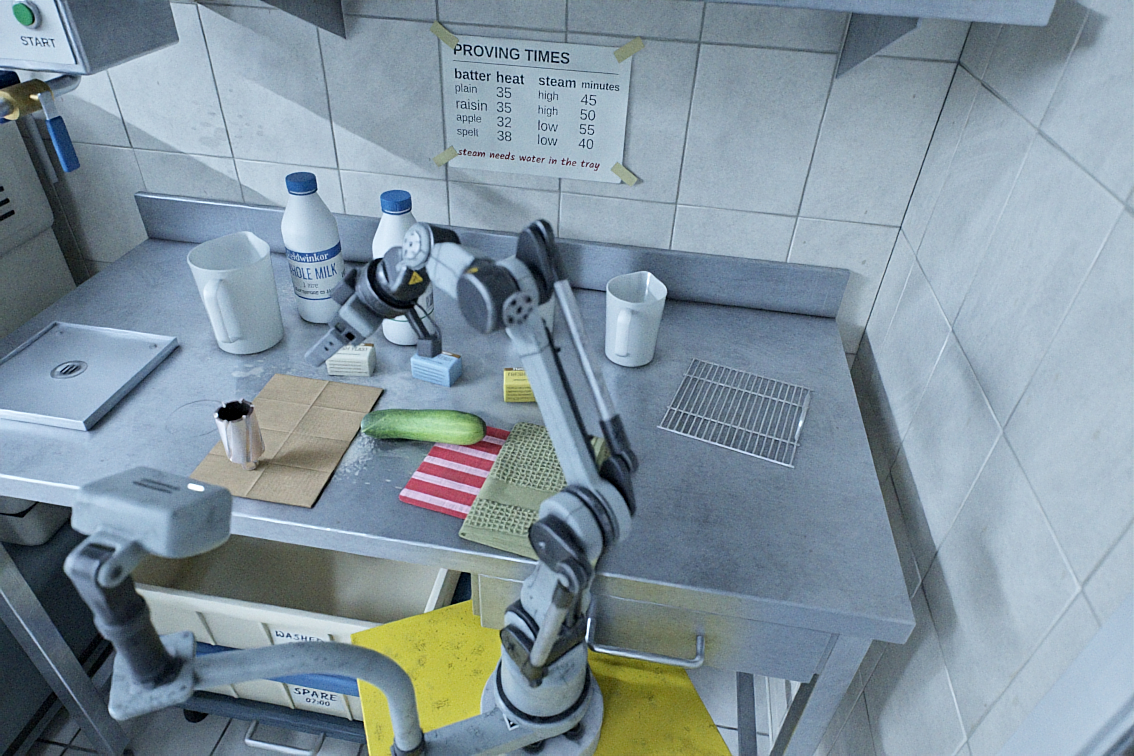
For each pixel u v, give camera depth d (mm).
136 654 544
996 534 745
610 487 590
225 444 864
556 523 570
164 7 987
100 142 1327
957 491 846
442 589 1250
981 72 935
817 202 1169
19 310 1318
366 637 949
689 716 879
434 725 858
